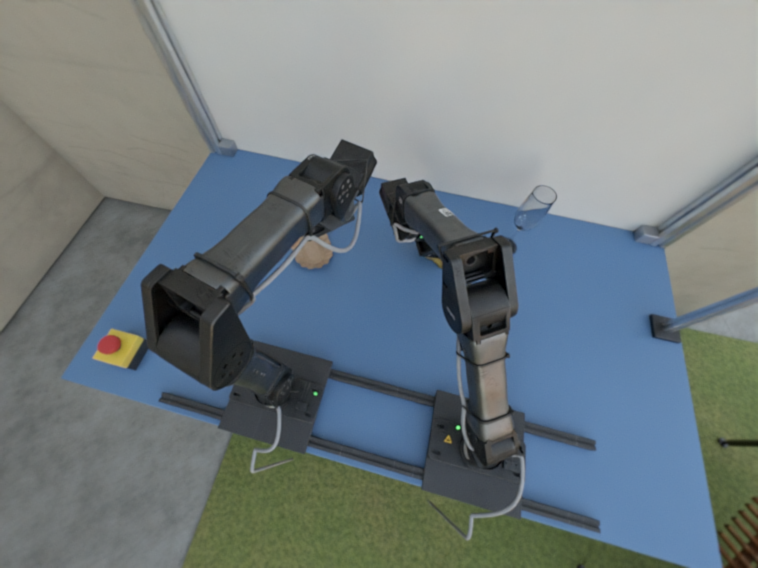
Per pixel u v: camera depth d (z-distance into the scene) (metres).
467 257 0.425
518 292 0.837
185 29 0.744
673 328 0.765
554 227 0.932
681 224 0.819
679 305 1.520
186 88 0.840
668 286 0.852
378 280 0.846
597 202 0.875
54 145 1.546
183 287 0.302
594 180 0.818
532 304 0.823
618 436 0.690
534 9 0.555
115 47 1.003
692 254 1.213
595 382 0.739
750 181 0.679
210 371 0.317
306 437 0.656
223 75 0.825
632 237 0.920
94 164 1.611
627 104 0.647
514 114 0.723
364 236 0.907
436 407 0.685
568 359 0.762
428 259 0.877
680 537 0.614
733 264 1.209
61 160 1.618
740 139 0.651
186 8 0.702
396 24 0.627
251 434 0.657
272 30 0.697
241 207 0.945
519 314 0.810
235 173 1.004
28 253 1.562
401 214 0.640
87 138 1.439
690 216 0.797
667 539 0.612
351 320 0.796
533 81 0.654
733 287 1.322
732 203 0.733
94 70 1.100
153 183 1.640
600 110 0.670
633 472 0.660
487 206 0.962
